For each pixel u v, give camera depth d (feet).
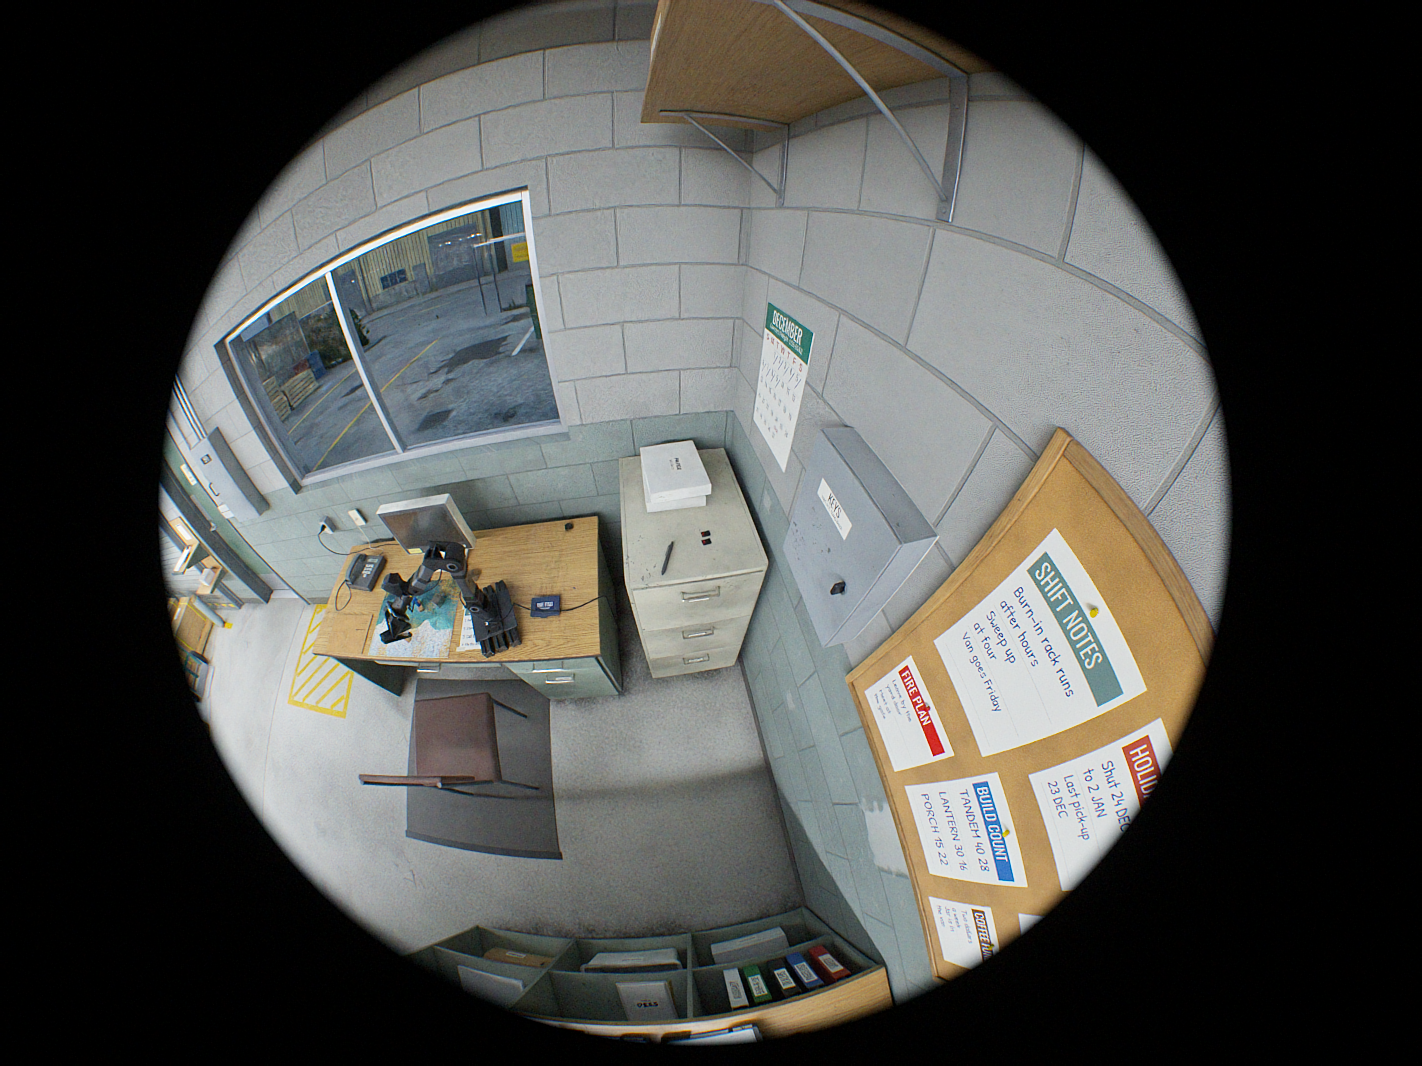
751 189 2.685
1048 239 0.541
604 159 2.252
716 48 0.661
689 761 4.930
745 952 2.187
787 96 1.135
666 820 4.196
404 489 4.482
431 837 3.237
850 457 1.826
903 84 0.643
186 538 2.770
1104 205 0.271
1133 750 0.321
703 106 1.435
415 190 1.855
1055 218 0.471
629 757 4.932
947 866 0.956
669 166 2.421
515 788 4.284
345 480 4.050
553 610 4.208
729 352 4.136
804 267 2.208
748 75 0.920
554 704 5.480
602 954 2.184
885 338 1.591
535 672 4.212
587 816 4.136
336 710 4.347
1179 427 0.304
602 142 2.109
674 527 4.047
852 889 1.887
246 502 3.070
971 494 1.217
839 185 1.490
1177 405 0.297
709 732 5.297
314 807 2.593
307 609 5.844
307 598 5.781
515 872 3.203
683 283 3.410
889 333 1.548
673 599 3.801
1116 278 0.366
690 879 3.472
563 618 4.194
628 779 4.659
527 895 2.937
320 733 3.833
